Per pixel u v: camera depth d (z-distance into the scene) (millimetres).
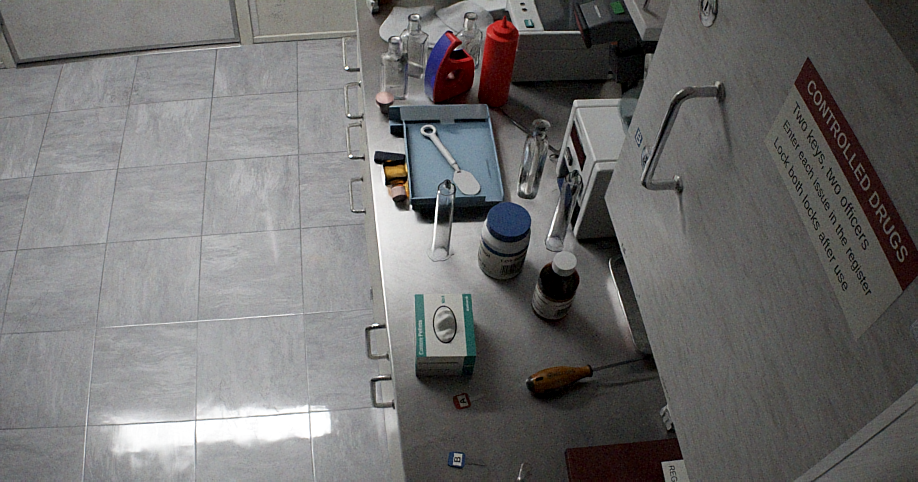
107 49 2709
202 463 1887
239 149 2507
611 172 1112
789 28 499
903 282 405
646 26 749
